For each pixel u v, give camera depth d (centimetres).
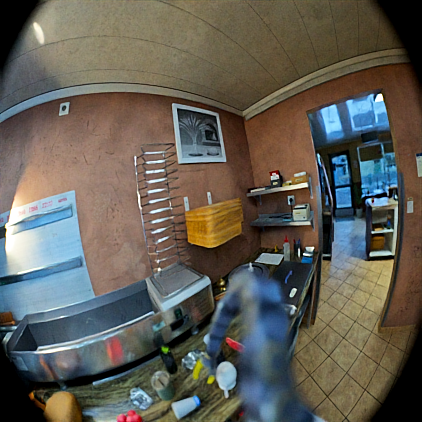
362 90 57.7
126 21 39.7
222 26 59.6
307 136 118.2
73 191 63.3
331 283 170.1
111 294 73.0
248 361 12.9
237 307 34.2
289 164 140.7
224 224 91.7
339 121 200.3
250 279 21.8
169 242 106.3
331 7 25.1
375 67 35.9
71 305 52.8
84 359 30.7
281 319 15.4
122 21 38.4
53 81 38.3
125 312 75.2
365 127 204.0
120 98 83.7
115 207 82.4
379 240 137.1
